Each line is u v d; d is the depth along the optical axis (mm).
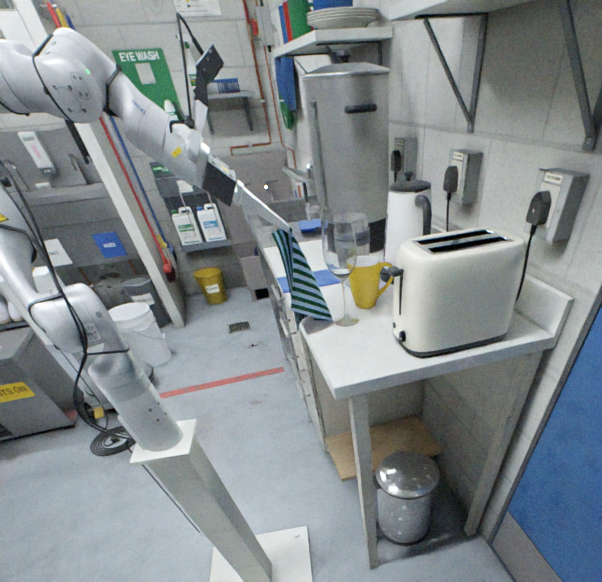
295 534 1544
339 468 1511
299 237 1418
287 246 740
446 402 1466
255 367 2520
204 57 519
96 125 2190
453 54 868
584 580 981
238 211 3101
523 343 793
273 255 1283
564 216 682
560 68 636
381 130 1010
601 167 619
